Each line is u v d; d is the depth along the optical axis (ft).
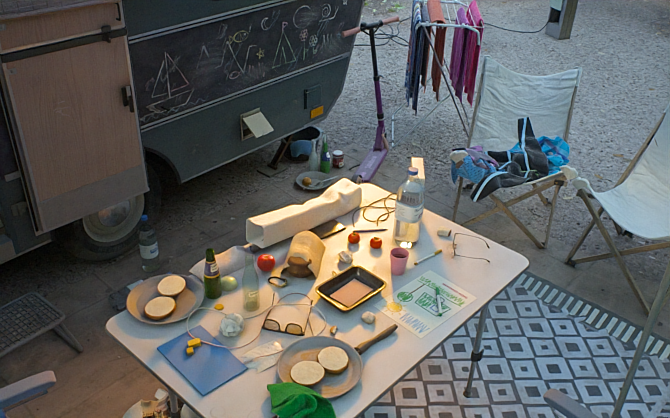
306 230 8.389
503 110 12.713
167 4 10.106
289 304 7.251
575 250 11.749
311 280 7.632
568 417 6.221
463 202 13.483
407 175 14.358
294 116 13.368
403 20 23.993
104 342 9.783
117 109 9.801
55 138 9.267
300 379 6.213
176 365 6.420
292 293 7.416
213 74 11.327
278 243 8.228
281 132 13.247
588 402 9.105
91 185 9.984
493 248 8.294
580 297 10.860
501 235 12.519
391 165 14.702
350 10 13.458
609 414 8.940
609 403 9.086
